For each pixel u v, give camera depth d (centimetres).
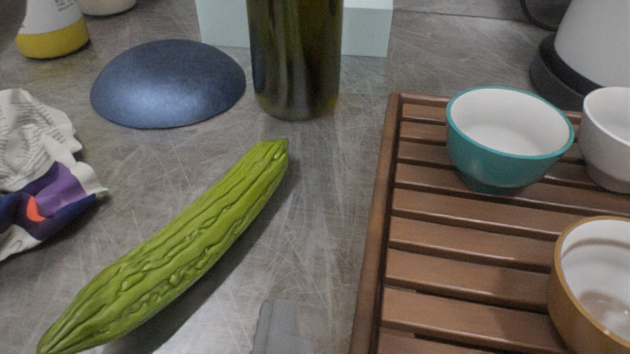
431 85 42.1
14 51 46.4
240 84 40.6
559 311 16.2
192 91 37.1
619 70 34.8
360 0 44.4
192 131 36.3
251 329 23.6
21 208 27.0
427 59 45.9
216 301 24.8
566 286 15.5
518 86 42.2
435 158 26.9
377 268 20.7
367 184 31.9
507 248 21.9
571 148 27.8
